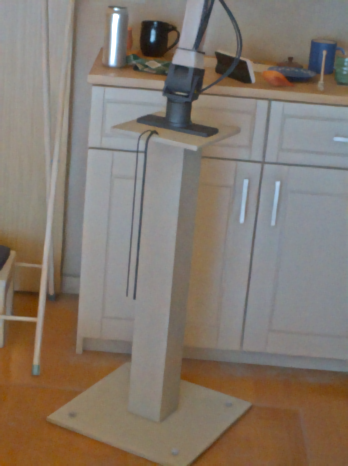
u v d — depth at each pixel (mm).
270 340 3102
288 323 3082
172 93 2568
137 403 2802
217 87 2857
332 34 3261
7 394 2887
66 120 3324
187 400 2912
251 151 2908
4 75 3280
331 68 3131
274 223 2942
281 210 2964
